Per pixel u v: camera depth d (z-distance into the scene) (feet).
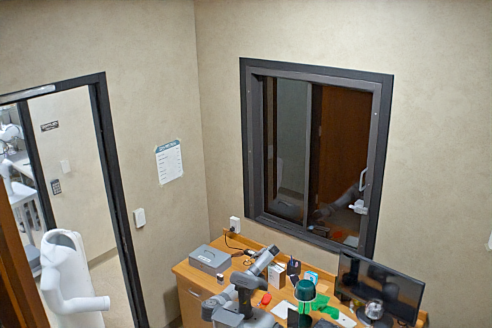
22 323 4.946
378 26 6.332
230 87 8.795
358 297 7.586
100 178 12.764
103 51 7.281
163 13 8.106
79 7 6.684
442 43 5.793
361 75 6.770
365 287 7.391
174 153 9.308
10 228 3.709
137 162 8.549
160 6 8.002
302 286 7.161
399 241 7.391
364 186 7.532
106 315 11.260
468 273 6.693
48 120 10.931
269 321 6.420
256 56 8.078
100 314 10.551
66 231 9.751
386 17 6.198
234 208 10.027
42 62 6.434
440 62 5.908
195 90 9.354
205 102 9.441
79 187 12.230
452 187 6.422
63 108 11.204
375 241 7.733
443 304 7.196
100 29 7.114
